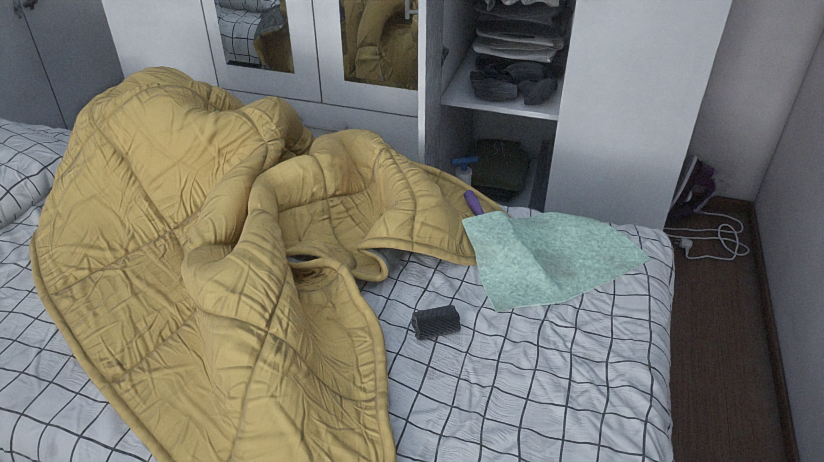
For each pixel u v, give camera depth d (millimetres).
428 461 1069
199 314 1209
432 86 1718
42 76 2370
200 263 1232
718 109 2372
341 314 1275
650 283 1391
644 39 1699
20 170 1581
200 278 1185
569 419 1134
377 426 1089
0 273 1420
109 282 1369
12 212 1542
